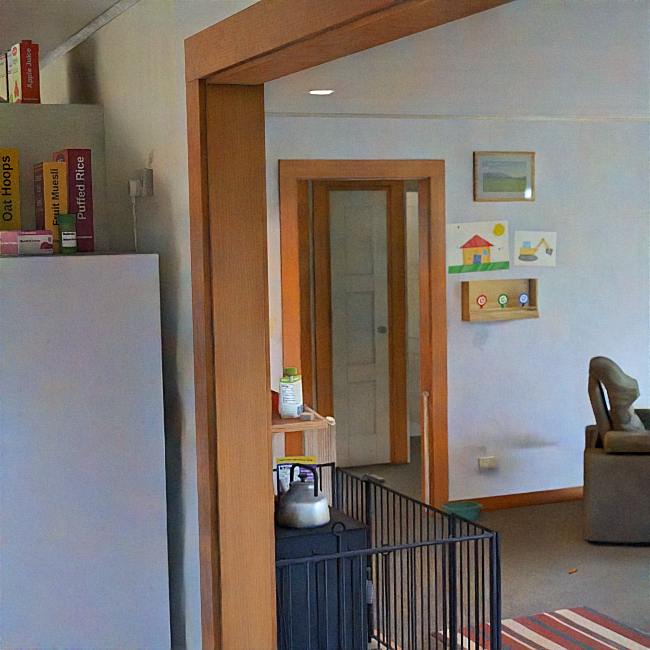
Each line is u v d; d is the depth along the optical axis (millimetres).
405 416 9095
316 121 6967
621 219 7805
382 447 9061
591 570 6263
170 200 3070
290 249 6943
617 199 7783
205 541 2876
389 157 7157
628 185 7807
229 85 2762
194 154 2800
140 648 3068
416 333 10785
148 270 3007
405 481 8485
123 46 3434
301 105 6480
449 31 4030
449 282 7366
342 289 8848
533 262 7579
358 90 5793
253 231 2808
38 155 3623
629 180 7808
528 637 5264
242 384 2824
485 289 7452
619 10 3684
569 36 4194
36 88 3757
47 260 2912
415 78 5348
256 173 2801
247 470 2844
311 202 8708
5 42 4078
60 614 2985
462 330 7423
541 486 7719
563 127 7593
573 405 7767
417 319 10755
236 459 2832
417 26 1992
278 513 4470
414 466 8995
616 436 6644
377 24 1964
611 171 7751
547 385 7682
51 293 2921
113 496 3014
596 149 7696
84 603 3005
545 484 7729
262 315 2831
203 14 2744
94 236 3703
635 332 7909
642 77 5483
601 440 6887
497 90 5917
